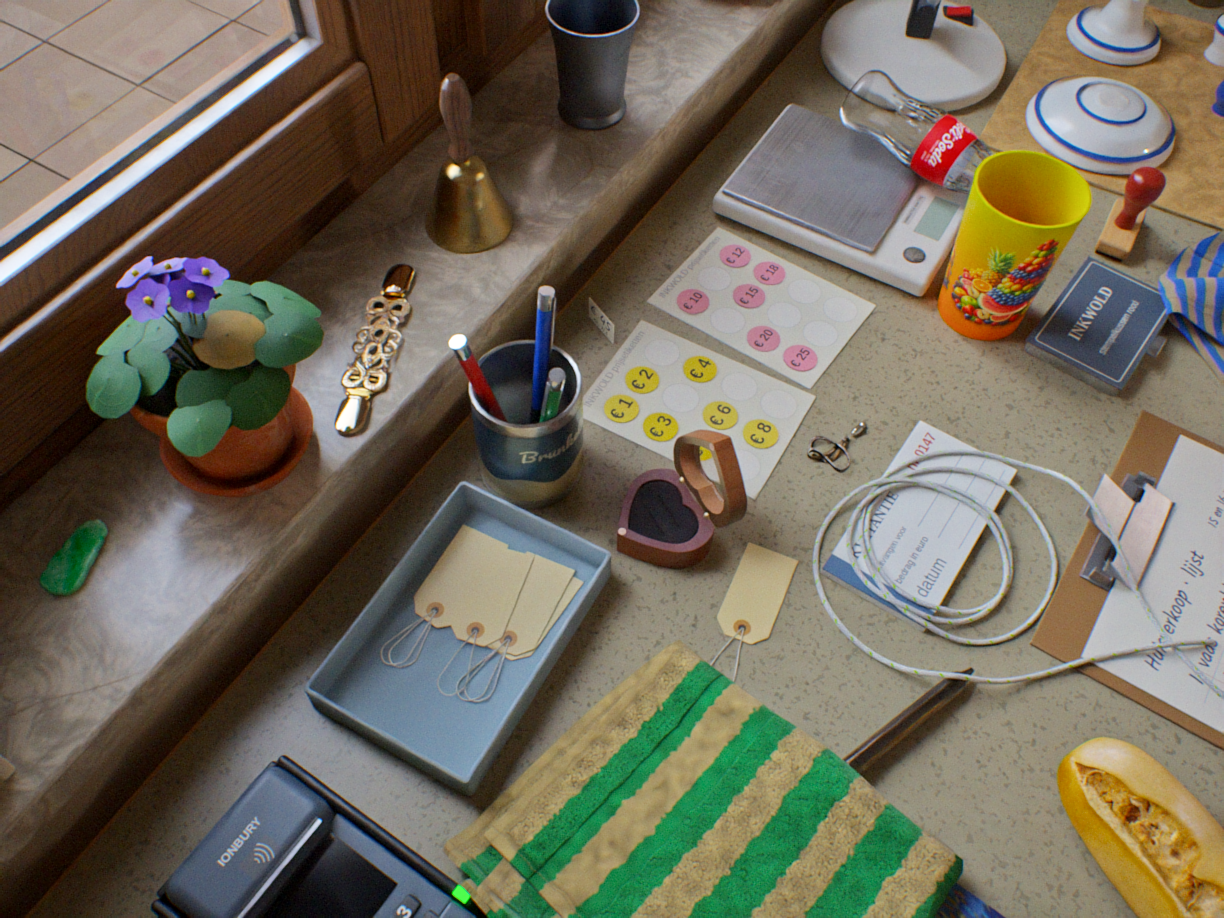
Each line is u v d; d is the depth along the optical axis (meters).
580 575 0.699
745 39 0.925
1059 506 0.742
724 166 0.940
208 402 0.560
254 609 0.678
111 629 0.593
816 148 0.917
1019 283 0.771
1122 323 0.824
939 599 0.691
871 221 0.866
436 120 0.842
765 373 0.806
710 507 0.702
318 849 0.566
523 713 0.645
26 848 0.583
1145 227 0.907
